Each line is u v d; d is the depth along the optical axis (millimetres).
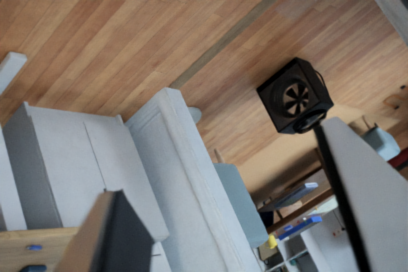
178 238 2275
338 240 6456
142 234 111
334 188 83
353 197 76
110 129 2303
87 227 99
